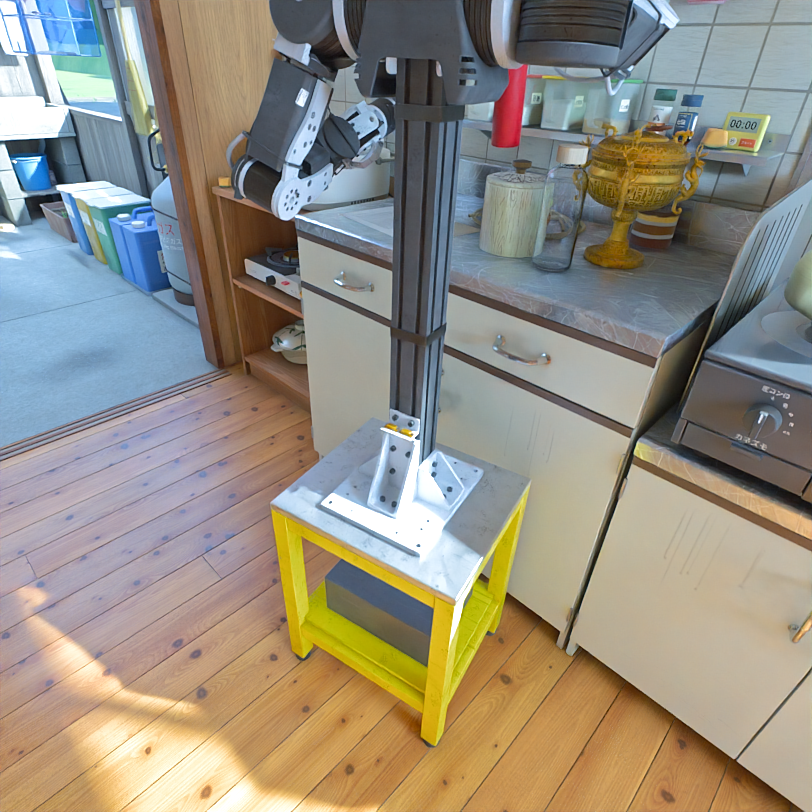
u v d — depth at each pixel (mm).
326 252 1231
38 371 2154
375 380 1287
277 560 1390
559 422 940
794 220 955
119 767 977
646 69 1109
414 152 628
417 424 832
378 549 830
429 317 734
